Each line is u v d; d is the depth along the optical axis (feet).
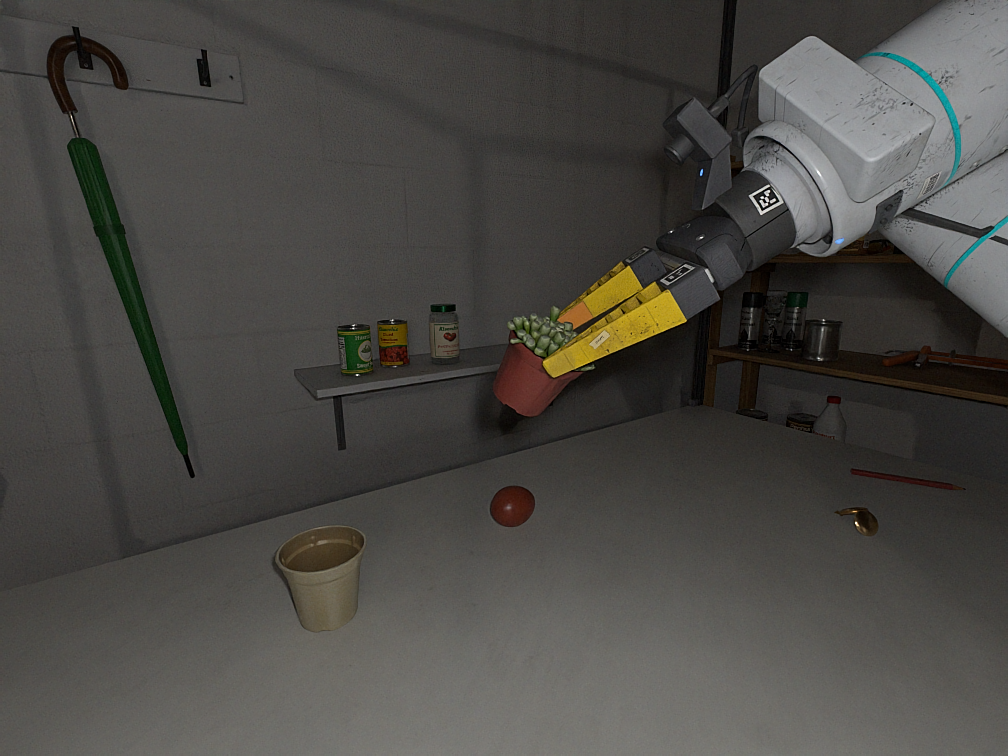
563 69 4.939
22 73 2.902
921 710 1.413
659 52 5.576
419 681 1.536
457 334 4.183
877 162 0.830
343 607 1.747
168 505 3.780
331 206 4.009
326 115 3.860
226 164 3.568
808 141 0.938
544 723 1.392
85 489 3.480
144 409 3.582
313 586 1.664
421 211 4.426
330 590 1.688
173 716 1.426
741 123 1.126
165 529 3.797
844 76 0.892
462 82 4.404
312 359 4.156
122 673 1.577
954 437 4.923
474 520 2.481
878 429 5.471
